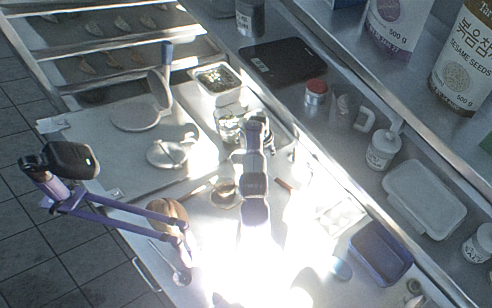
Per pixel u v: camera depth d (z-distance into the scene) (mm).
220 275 1013
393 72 644
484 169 583
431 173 931
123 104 1168
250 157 790
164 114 1211
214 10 1015
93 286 1523
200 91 1362
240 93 1385
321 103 954
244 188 734
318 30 652
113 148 1086
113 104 1171
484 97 609
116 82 1235
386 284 1114
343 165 870
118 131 1124
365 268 1173
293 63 992
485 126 658
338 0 675
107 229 1669
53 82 1140
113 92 1362
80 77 1188
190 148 1184
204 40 1510
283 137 1385
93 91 1287
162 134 1176
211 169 1192
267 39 1034
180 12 1346
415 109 605
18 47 943
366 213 1312
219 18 1006
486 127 657
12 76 1914
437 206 877
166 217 789
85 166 646
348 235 1249
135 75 1280
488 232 793
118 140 1107
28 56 974
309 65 1013
